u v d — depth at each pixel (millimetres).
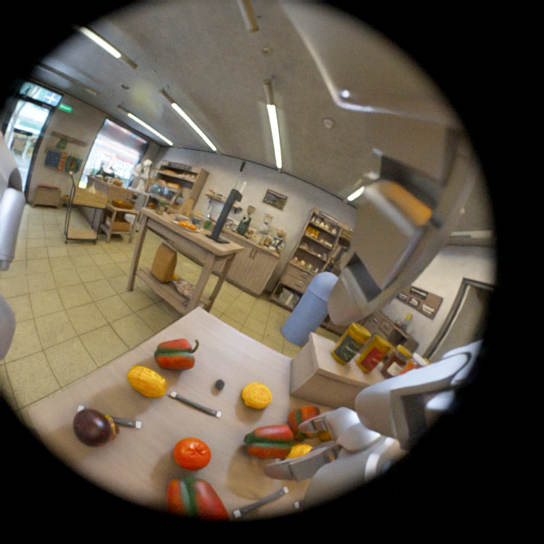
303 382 283
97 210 2160
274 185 3055
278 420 209
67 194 2236
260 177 3141
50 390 225
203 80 1022
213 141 2774
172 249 1451
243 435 163
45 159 1280
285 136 1682
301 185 2859
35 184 1349
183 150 3775
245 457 114
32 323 415
